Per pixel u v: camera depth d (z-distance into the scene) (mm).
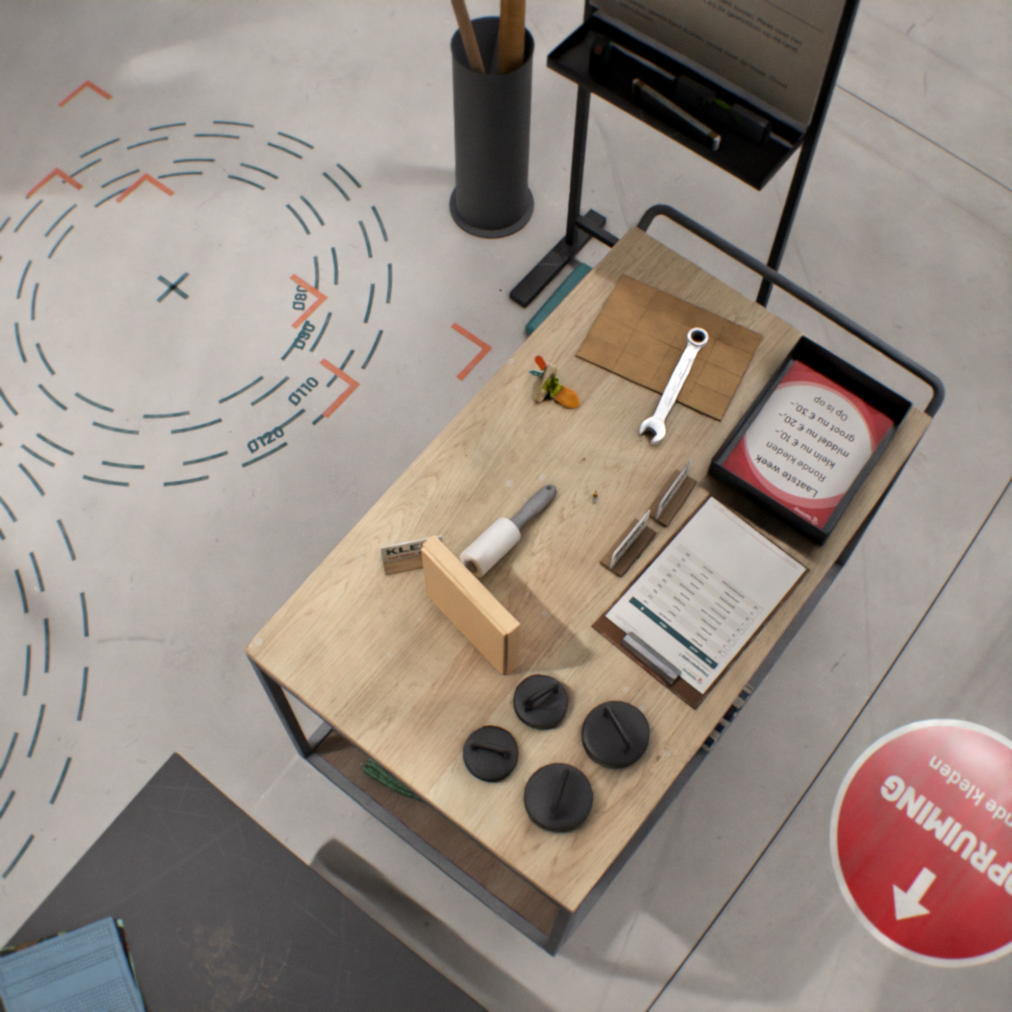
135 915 2042
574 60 2733
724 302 2479
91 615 3075
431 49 3886
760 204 3640
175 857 2087
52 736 2941
